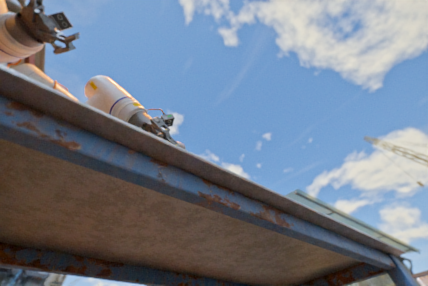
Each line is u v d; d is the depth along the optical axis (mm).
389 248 802
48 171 426
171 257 772
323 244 604
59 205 511
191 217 578
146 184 379
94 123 351
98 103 541
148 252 731
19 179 440
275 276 990
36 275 12626
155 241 673
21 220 551
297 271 951
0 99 300
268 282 1055
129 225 594
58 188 466
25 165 412
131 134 370
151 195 499
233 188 493
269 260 837
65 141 315
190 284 883
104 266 745
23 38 463
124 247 695
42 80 476
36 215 538
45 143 303
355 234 701
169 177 395
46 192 474
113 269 754
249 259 820
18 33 454
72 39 469
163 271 855
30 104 322
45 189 466
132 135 372
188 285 875
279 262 858
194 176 443
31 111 317
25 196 481
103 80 569
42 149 311
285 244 734
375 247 789
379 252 791
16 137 294
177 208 543
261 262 849
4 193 470
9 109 297
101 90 550
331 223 638
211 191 441
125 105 537
